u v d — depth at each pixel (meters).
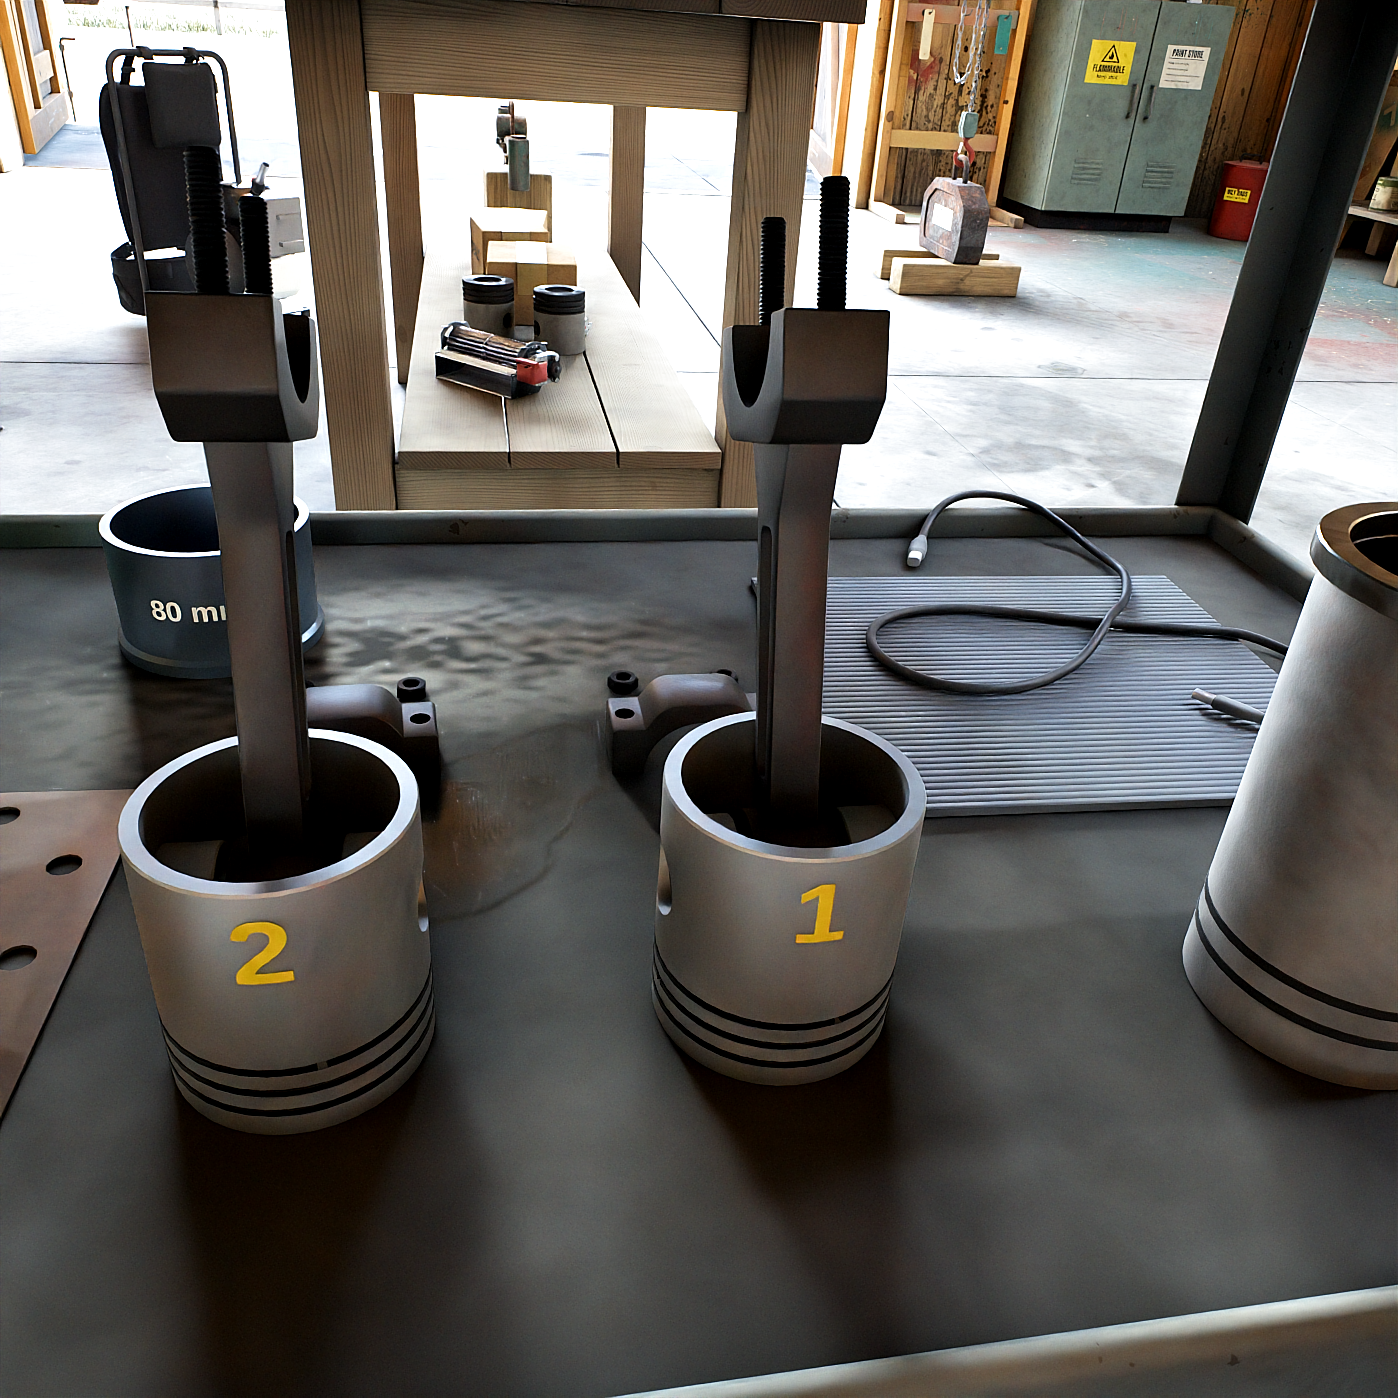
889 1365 0.272
